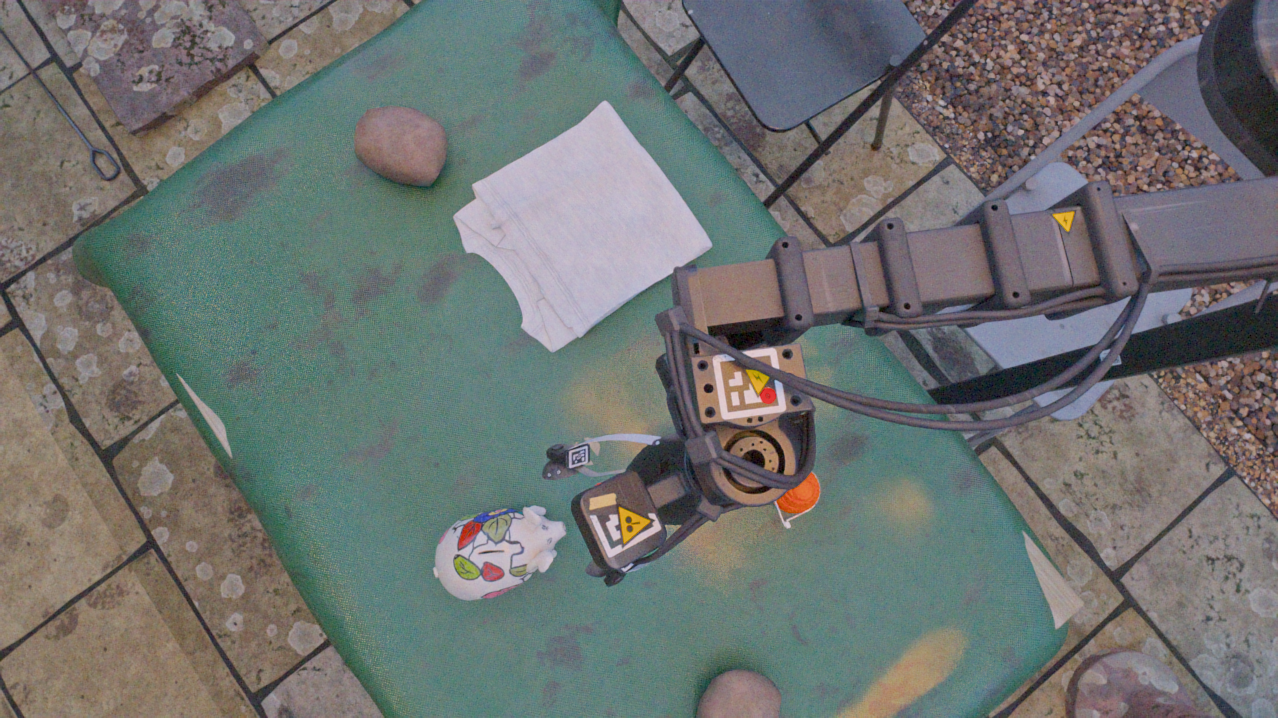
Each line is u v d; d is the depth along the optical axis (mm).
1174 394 1591
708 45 1256
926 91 1732
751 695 740
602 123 905
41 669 1495
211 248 893
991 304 324
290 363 871
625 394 862
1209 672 1478
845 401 272
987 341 1150
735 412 300
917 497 828
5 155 1714
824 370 854
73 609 1518
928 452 836
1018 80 1729
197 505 1556
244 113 1729
